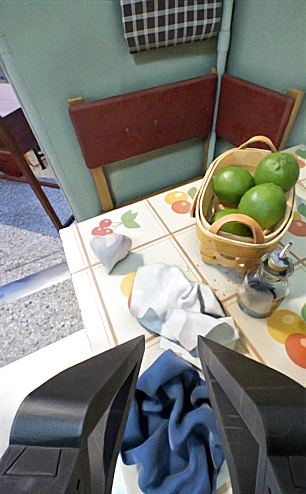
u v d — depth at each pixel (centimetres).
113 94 69.0
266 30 60.2
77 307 116.6
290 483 5.0
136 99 67.0
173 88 69.5
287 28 55.4
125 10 54.4
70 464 5.4
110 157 75.7
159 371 23.6
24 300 121.2
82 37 57.4
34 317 114.6
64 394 6.5
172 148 91.0
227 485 22.0
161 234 43.4
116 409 9.6
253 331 30.9
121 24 58.9
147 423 25.0
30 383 43.1
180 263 38.8
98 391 6.8
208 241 32.5
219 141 94.9
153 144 79.3
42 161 214.1
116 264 39.6
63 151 73.8
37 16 51.7
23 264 136.8
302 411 5.9
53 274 130.1
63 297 120.8
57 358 45.6
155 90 67.8
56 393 6.6
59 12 52.8
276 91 64.0
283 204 31.0
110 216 47.6
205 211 37.3
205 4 60.1
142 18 56.6
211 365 10.4
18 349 105.1
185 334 28.3
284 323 31.3
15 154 92.9
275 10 56.4
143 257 40.2
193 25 62.4
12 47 53.3
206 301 31.0
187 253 40.1
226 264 35.6
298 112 60.6
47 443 5.8
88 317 33.7
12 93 102.6
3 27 50.6
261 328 31.1
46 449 5.8
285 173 32.0
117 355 9.8
